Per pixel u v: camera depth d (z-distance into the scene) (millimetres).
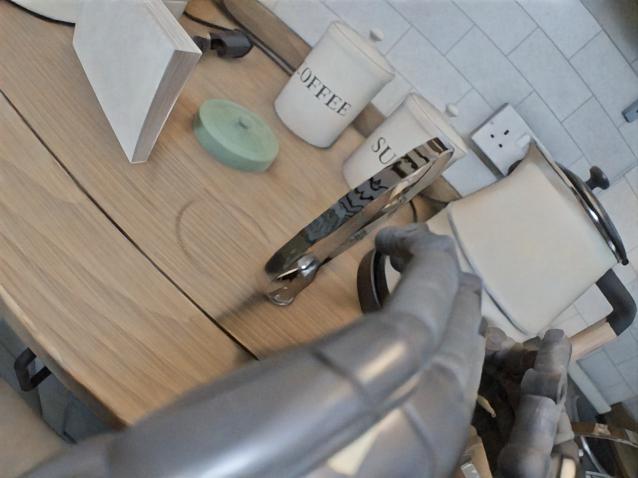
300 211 360
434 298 73
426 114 383
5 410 653
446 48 527
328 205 405
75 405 379
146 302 197
